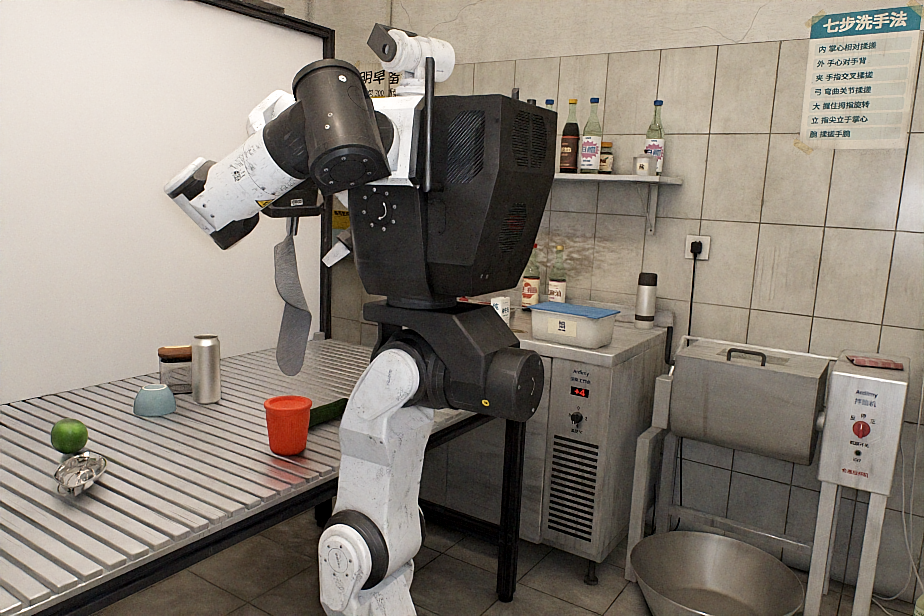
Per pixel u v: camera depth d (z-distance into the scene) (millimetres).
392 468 1171
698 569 2296
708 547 2311
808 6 2213
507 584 2133
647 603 2090
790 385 1998
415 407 1266
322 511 2553
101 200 1768
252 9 2051
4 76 1547
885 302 2188
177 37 1886
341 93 886
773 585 2145
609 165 2546
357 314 3432
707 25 2386
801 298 2321
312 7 3367
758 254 2379
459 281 1013
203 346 1668
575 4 2637
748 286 2409
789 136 2285
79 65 1680
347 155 860
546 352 2164
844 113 2191
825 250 2265
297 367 1449
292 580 2214
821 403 2140
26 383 1671
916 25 2063
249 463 1357
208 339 1676
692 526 2616
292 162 924
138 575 1045
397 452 1174
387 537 1191
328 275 2462
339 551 1180
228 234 1022
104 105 1743
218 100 2020
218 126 2031
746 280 2410
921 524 2202
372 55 3199
